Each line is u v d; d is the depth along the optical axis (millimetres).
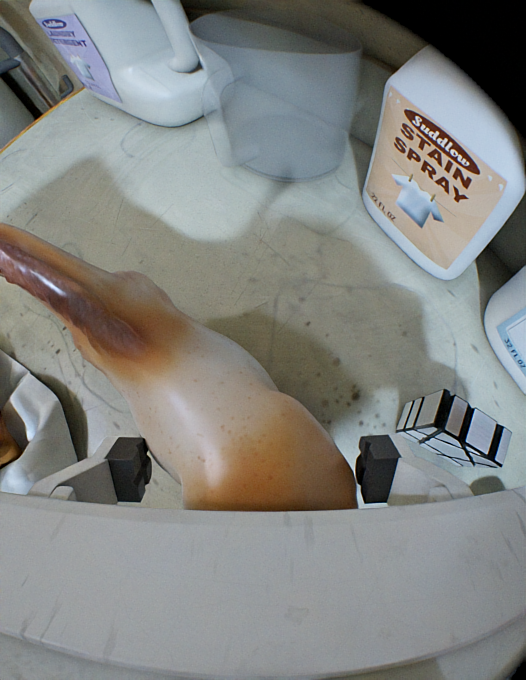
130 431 240
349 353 209
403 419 186
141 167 272
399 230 189
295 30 147
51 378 262
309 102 226
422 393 192
